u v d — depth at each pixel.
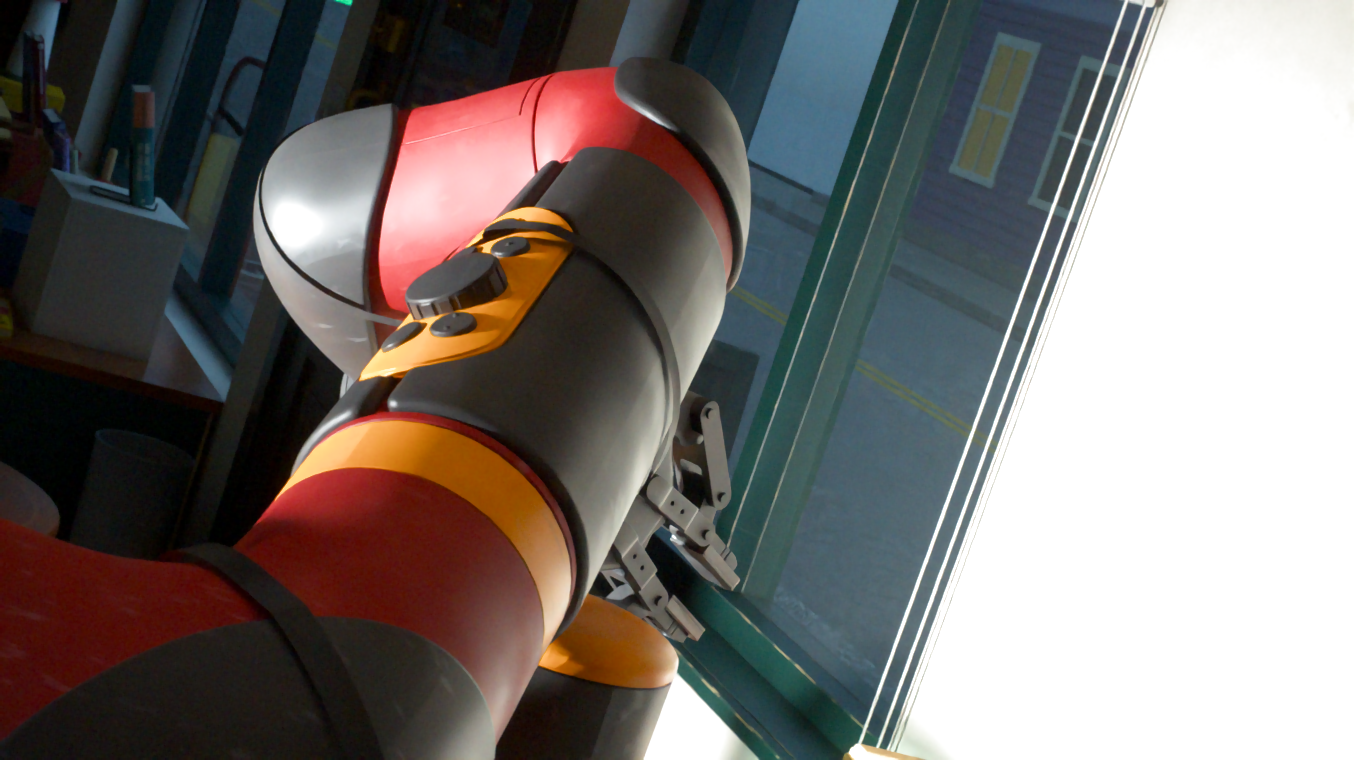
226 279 6.199
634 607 1.194
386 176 0.970
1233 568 2.072
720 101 0.957
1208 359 2.177
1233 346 2.149
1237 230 2.185
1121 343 2.306
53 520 3.289
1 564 0.621
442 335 0.757
